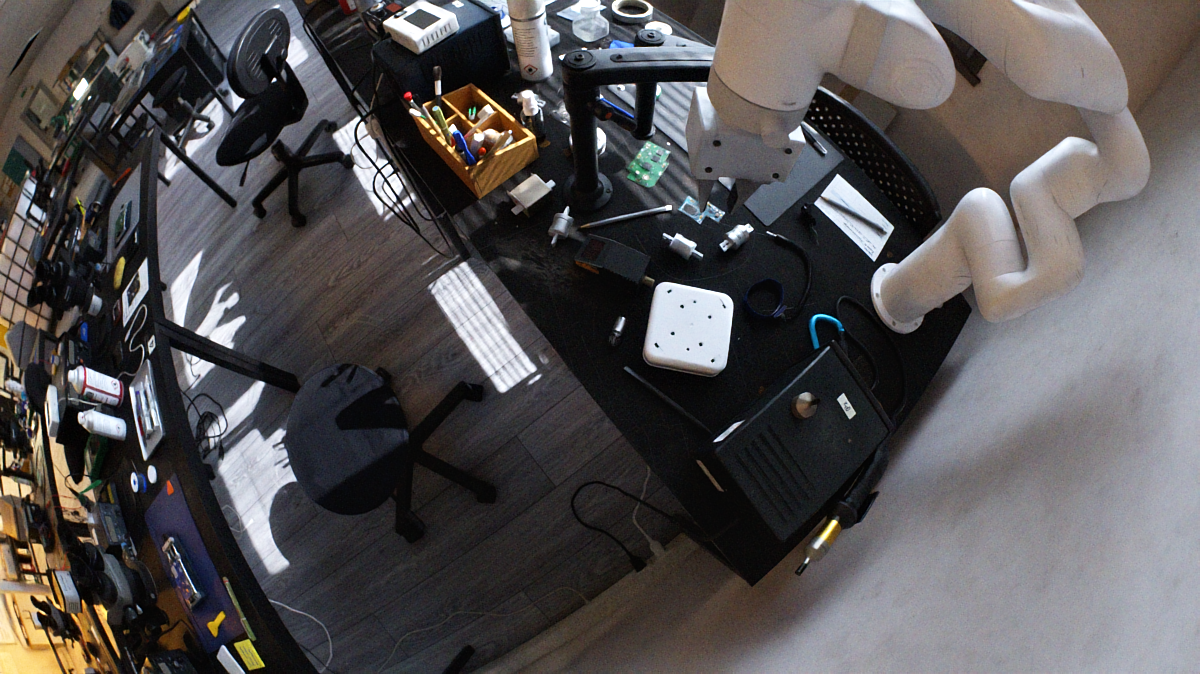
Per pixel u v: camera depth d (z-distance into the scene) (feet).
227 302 5.004
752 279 2.226
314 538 4.166
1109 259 0.889
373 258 5.037
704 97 1.019
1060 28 0.274
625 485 4.293
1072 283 0.838
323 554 4.117
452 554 4.139
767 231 2.272
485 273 4.920
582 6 2.483
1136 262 0.606
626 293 2.225
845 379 1.584
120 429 2.014
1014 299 1.114
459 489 4.321
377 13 2.295
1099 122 0.425
